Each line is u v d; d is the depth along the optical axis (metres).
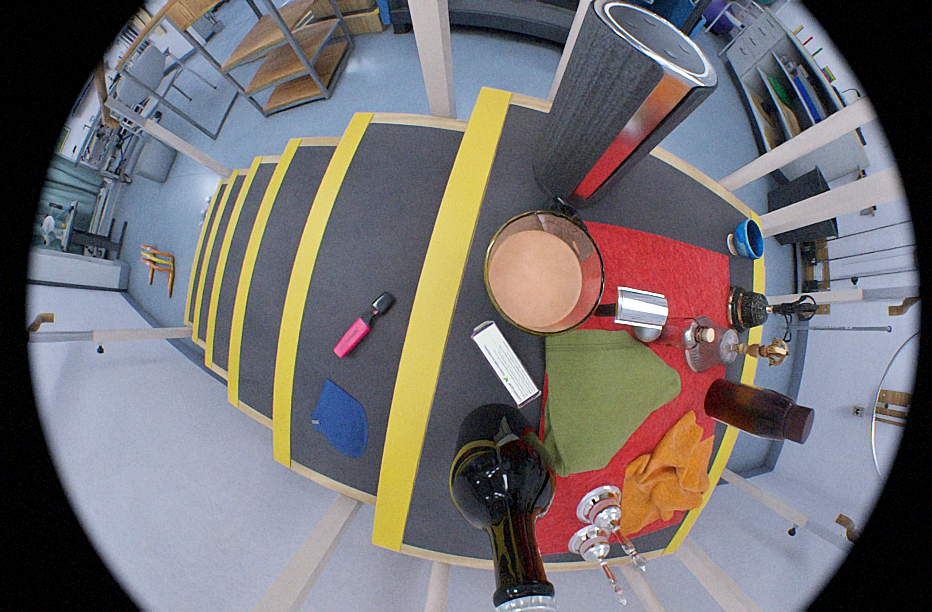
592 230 0.321
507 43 0.975
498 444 0.197
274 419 0.418
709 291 0.319
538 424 0.318
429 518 0.314
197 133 0.970
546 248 0.210
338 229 0.428
